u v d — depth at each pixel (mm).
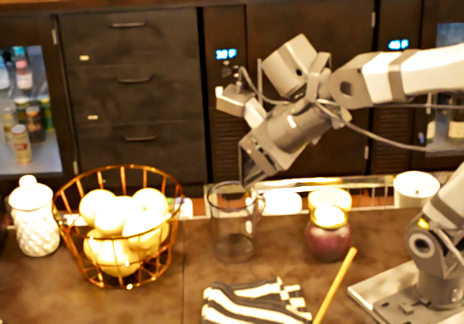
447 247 1139
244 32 3007
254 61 3053
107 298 1284
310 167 3294
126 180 3302
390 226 1407
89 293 1296
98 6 2908
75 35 2983
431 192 1467
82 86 3087
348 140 3236
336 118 1162
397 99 1078
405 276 1273
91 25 2965
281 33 3000
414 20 3001
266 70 1199
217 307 1214
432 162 3298
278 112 1242
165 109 3145
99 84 3084
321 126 1190
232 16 2975
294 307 1238
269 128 1238
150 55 3030
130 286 1300
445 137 3490
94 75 3065
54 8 2908
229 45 3031
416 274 1276
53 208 1293
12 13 2898
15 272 1349
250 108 1250
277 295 1257
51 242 1377
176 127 3186
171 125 3181
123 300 1279
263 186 1538
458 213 1099
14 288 1315
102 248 1279
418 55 1073
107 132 3189
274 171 1245
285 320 1202
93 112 3143
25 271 1350
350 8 2958
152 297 1282
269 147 1226
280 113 1230
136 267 1289
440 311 1189
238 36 3014
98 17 2950
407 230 1170
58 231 1394
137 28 2975
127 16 2951
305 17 2971
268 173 1252
